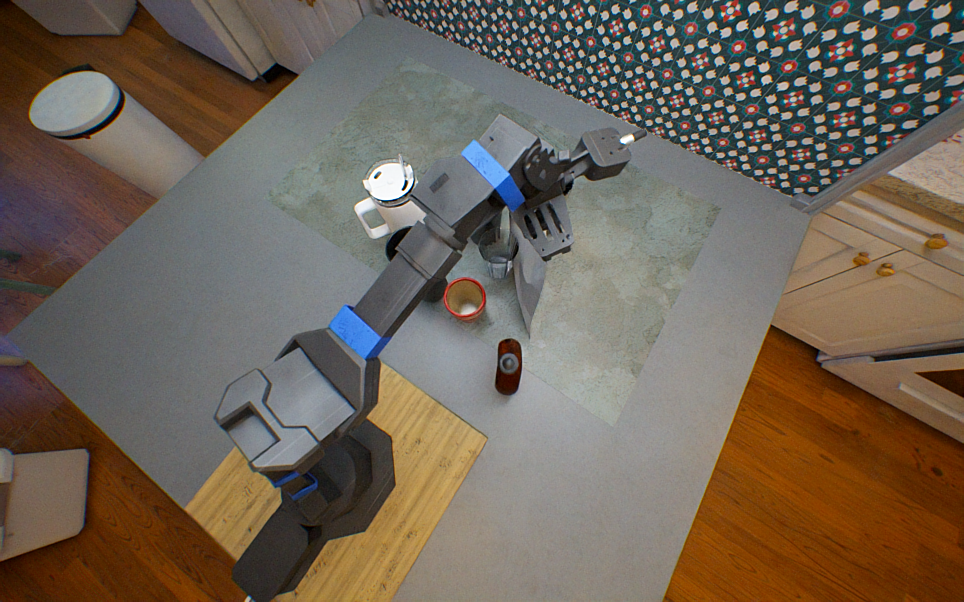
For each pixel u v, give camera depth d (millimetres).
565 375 697
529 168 290
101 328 745
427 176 301
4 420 1458
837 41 572
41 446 1422
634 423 667
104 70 2158
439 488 622
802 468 1360
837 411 1429
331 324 310
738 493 1333
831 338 1318
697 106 785
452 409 680
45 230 1771
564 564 592
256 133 924
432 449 644
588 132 358
